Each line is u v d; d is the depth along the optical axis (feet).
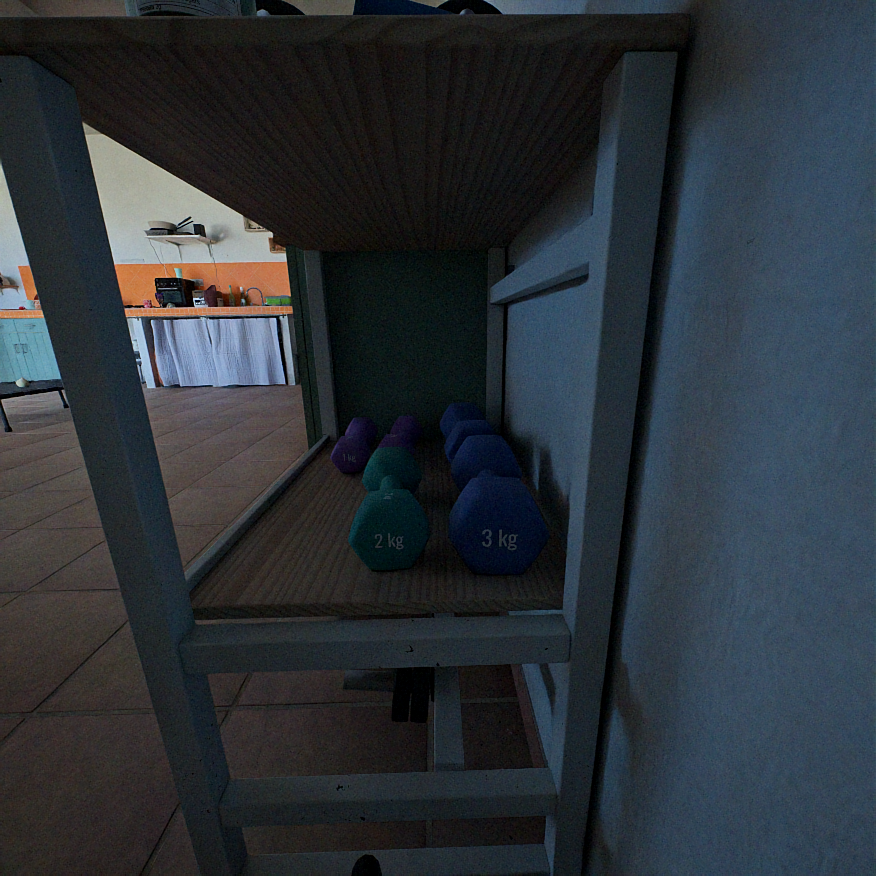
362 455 2.082
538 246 1.759
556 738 1.217
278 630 1.081
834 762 0.475
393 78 0.770
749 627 0.602
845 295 0.451
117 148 15.837
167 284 16.174
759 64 0.561
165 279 16.118
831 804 0.480
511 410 2.478
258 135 0.986
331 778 1.268
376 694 2.448
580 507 0.967
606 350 0.842
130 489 0.905
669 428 0.798
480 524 1.163
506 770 1.282
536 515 1.164
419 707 1.528
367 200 1.501
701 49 0.680
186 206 16.446
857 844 0.451
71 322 0.804
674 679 0.800
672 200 0.771
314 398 2.731
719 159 0.643
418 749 2.125
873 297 0.422
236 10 0.772
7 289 17.171
